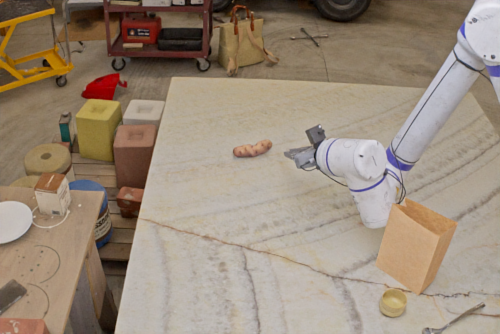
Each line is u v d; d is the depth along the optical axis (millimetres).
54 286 1433
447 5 5721
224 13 5047
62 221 1644
